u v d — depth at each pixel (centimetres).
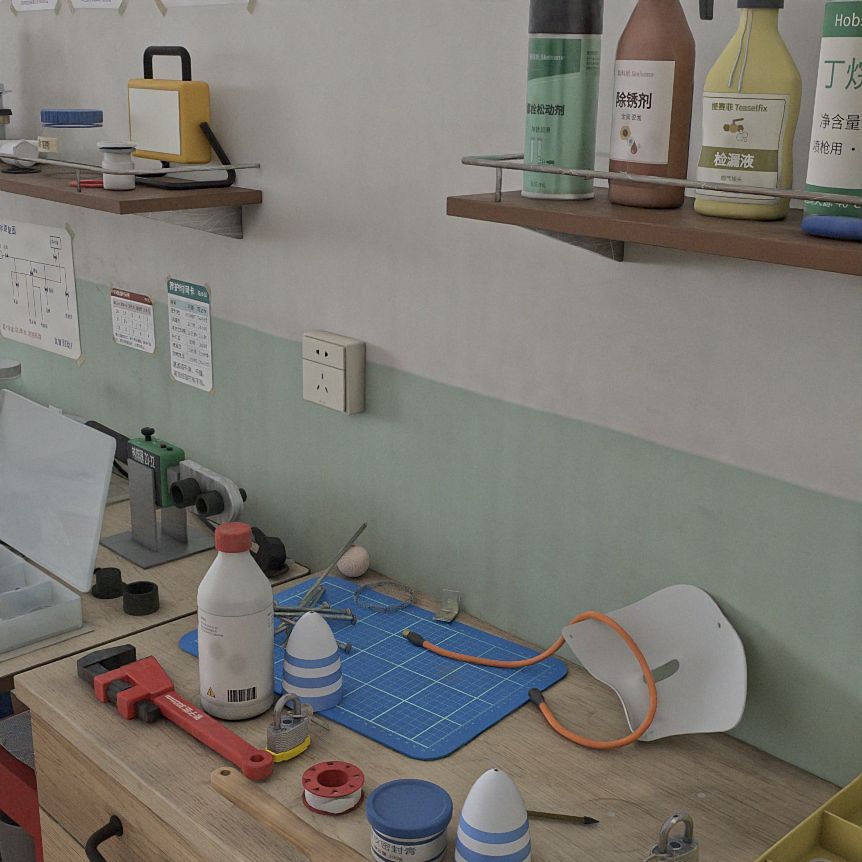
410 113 128.8
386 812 93.9
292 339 152.0
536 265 120.0
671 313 109.3
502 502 130.0
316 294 146.6
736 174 89.0
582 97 98.5
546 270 119.1
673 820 90.6
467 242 126.3
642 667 113.0
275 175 148.0
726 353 105.9
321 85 138.4
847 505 100.2
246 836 97.2
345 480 149.6
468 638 130.4
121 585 145.6
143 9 162.0
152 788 103.5
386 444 142.4
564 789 104.3
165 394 177.3
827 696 105.1
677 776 106.5
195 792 102.9
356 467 147.5
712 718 108.7
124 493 177.5
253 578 111.5
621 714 116.4
